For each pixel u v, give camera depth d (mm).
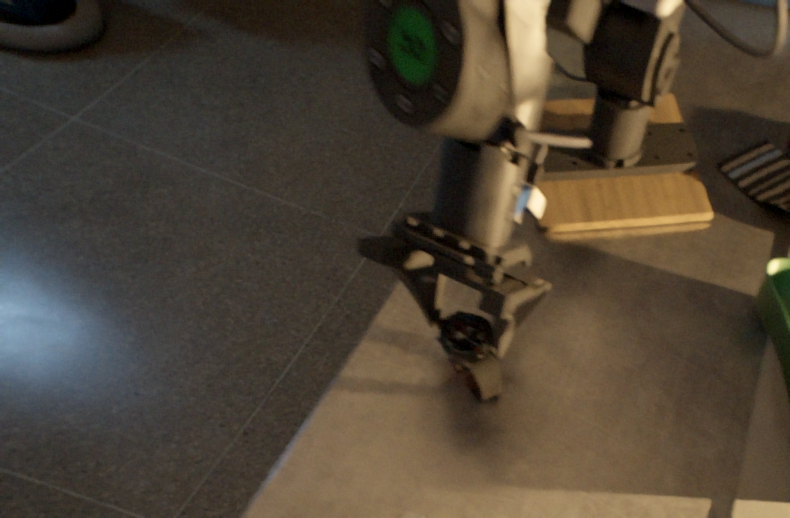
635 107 512
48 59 1908
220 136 1833
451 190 312
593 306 506
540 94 275
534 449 434
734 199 579
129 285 1545
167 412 1379
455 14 216
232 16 2101
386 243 337
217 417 1381
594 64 470
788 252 548
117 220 1644
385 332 478
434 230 312
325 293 1581
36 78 1865
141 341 1468
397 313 488
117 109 1842
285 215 1705
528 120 297
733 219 566
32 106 1811
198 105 1886
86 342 1456
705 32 705
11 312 1481
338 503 404
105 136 1786
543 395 458
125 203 1675
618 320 500
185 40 2019
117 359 1439
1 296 1500
